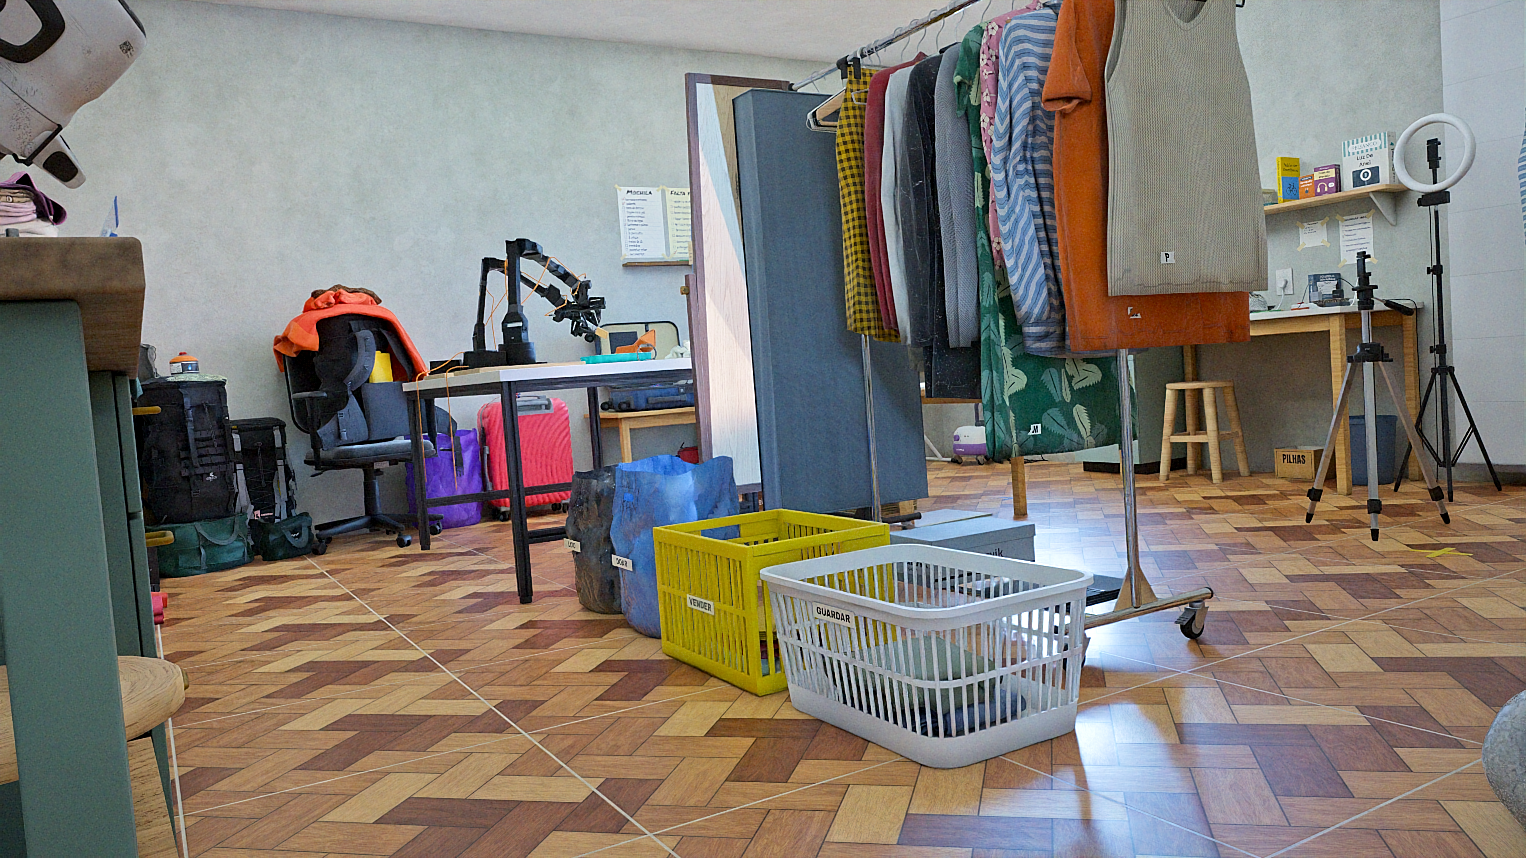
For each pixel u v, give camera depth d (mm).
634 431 6170
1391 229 4625
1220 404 5429
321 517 5332
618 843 1557
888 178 2501
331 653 2874
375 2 5216
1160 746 1777
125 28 1038
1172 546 3502
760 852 1494
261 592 3909
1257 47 5083
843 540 2305
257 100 5174
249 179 5159
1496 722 1424
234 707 2420
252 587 4033
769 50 6470
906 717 1777
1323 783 1585
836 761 1817
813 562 2215
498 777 1859
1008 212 2212
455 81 5646
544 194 5892
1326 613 2534
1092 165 2067
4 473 521
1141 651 2333
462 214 5670
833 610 1911
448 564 4236
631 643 2740
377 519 4952
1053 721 1841
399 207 5509
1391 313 4599
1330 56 4786
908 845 1482
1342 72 4746
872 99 2572
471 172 5692
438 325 5611
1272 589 2811
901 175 2462
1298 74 4921
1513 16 4045
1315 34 4836
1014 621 2676
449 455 5345
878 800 1642
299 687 2551
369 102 5432
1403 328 4550
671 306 6281
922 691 1867
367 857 1573
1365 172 4568
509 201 5795
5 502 522
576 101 5981
